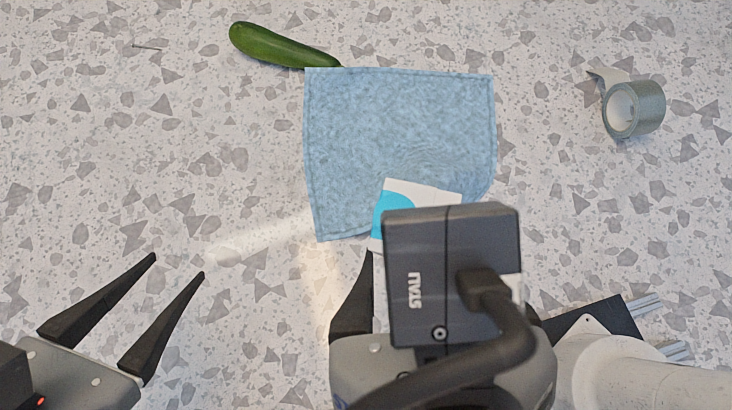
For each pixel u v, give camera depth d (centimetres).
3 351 25.1
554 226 59.7
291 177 61.9
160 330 36.3
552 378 17.9
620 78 62.7
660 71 66.8
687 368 35.3
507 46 68.2
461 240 12.1
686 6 70.2
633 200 60.8
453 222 12.0
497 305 9.0
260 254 58.7
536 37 68.7
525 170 62.1
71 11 70.3
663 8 70.1
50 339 34.8
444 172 53.9
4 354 25.0
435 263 12.2
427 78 66.2
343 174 61.6
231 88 66.2
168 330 37.7
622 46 68.1
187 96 65.8
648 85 57.3
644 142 63.3
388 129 63.6
